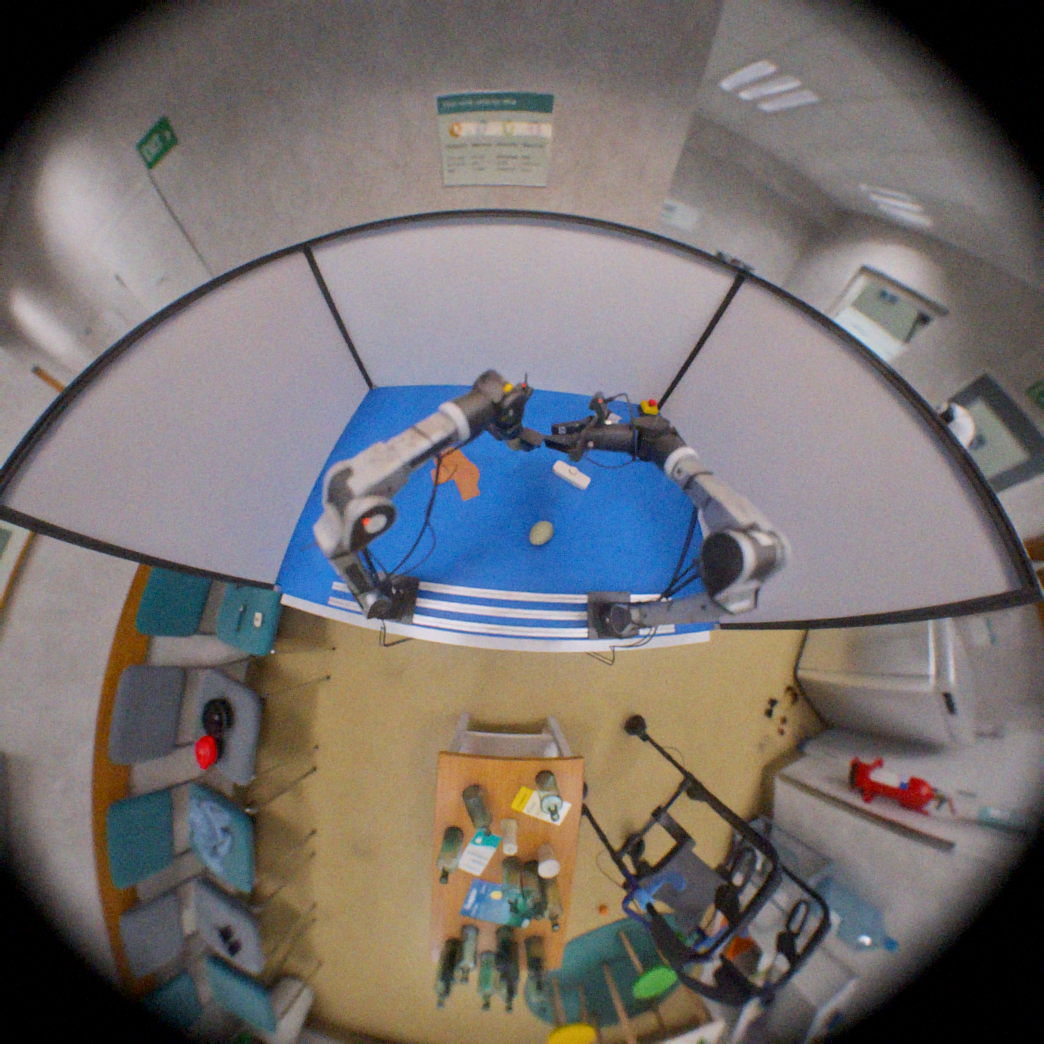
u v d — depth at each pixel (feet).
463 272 1.754
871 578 0.585
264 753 2.254
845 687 1.897
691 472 0.850
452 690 3.323
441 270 1.727
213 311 0.815
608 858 1.805
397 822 2.092
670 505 2.313
